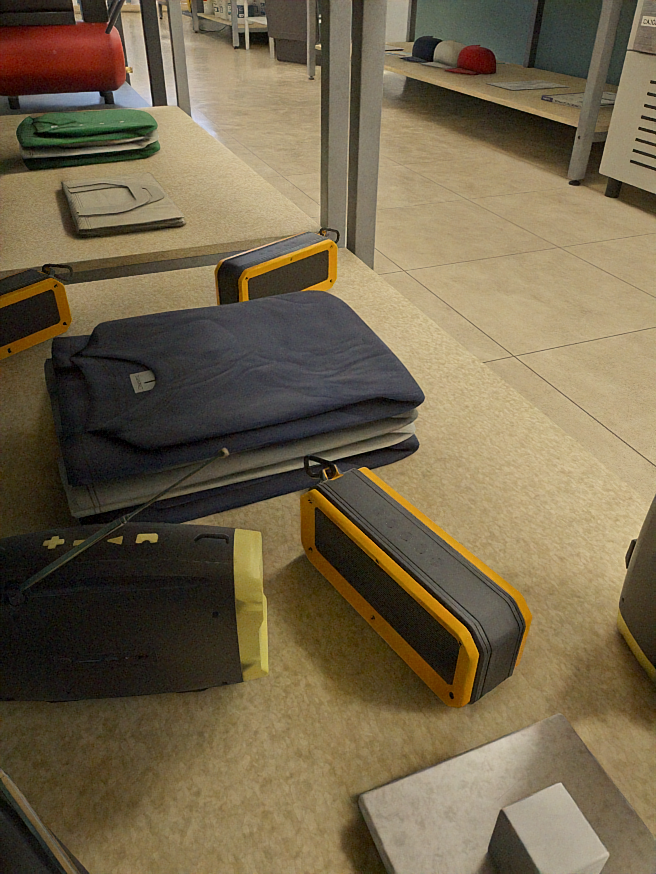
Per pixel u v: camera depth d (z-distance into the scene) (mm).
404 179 2271
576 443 736
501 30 3470
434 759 445
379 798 404
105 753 446
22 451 716
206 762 442
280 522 630
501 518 637
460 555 482
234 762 442
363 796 405
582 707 477
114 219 1280
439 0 3911
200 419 627
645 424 1087
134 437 601
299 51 4628
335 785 430
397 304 1027
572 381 1196
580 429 1074
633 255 1707
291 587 565
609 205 2052
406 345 919
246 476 644
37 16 2400
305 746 452
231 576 417
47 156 1628
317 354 742
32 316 889
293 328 789
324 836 405
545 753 428
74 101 2631
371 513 517
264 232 1288
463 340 1320
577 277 1586
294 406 643
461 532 621
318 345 759
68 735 456
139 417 641
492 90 2688
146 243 1233
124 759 443
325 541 556
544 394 1160
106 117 1797
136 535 428
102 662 426
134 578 408
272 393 672
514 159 2509
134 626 412
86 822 411
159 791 426
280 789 428
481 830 390
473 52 3012
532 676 497
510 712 473
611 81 2888
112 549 414
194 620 416
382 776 435
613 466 997
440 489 671
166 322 791
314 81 4024
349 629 530
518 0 3309
